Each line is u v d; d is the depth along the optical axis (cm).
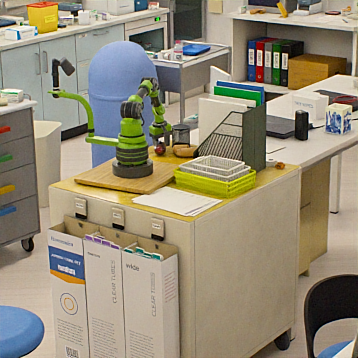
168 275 379.2
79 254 400.5
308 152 457.3
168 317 384.7
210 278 393.8
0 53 716.5
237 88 427.9
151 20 848.8
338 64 821.6
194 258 381.7
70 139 800.7
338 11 828.2
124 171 416.2
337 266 553.7
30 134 554.1
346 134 484.3
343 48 841.4
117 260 387.9
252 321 428.1
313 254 559.6
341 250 575.2
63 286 412.4
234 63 850.8
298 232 446.5
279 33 876.1
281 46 840.1
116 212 394.9
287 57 837.1
